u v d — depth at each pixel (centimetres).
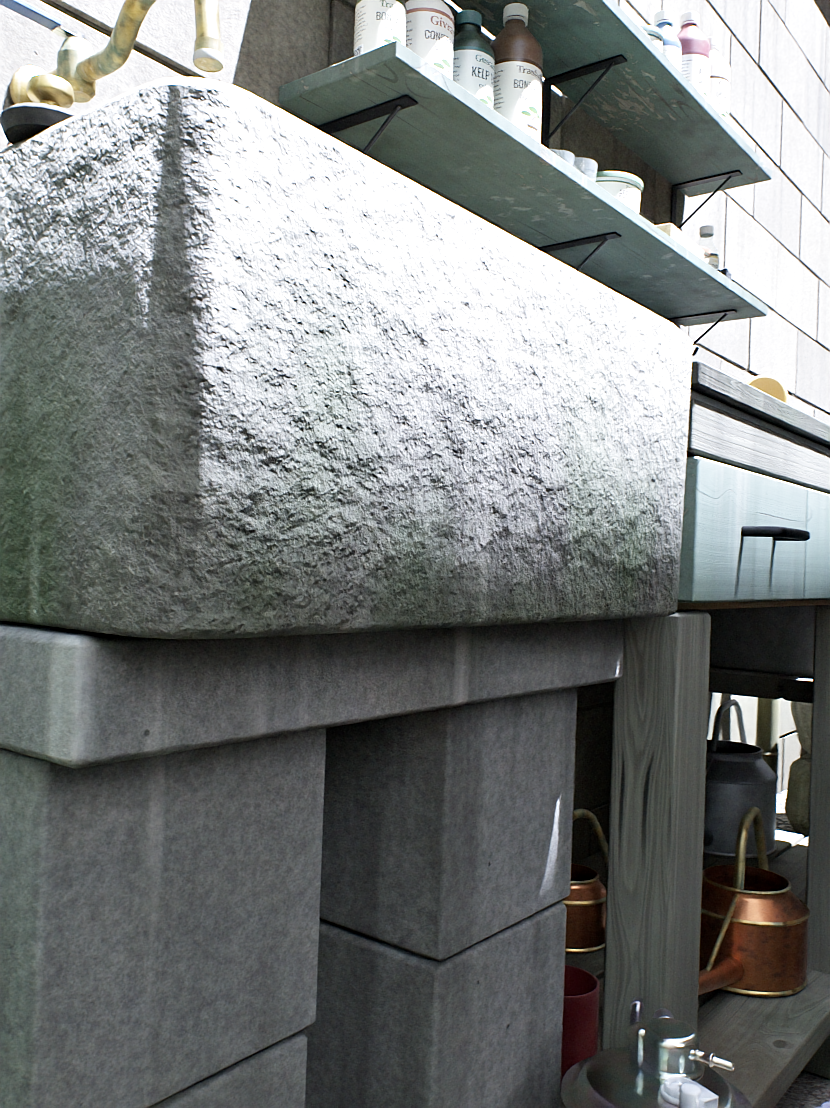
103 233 39.7
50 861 43.8
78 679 40.3
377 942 72.0
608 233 156.5
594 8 143.8
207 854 51.0
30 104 43.9
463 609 52.2
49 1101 44.0
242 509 39.4
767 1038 108.9
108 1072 46.4
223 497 38.7
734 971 115.4
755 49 248.6
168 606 38.0
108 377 39.4
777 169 264.8
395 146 127.2
